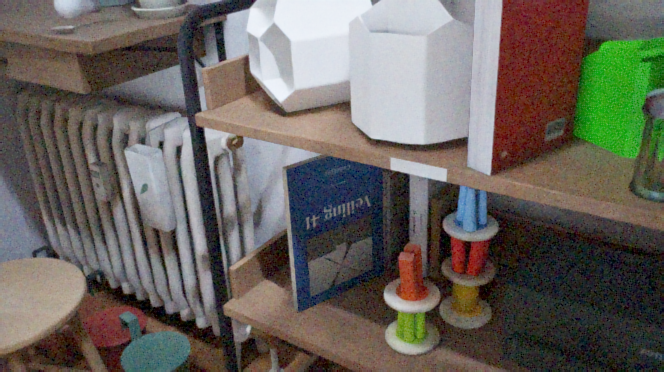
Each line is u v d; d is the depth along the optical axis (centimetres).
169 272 161.3
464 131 73.1
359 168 98.0
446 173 68.9
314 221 96.2
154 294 173.8
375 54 69.9
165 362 162.8
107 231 171.5
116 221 166.5
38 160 182.6
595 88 70.8
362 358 90.3
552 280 81.9
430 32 66.7
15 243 197.5
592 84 71.1
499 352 90.1
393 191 106.1
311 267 99.0
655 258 101.1
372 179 100.4
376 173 100.5
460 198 90.9
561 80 68.4
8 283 125.3
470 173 67.3
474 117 65.6
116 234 173.9
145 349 159.8
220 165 142.0
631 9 94.1
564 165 67.9
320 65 81.9
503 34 60.2
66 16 132.2
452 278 92.7
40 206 188.0
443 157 71.3
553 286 80.8
